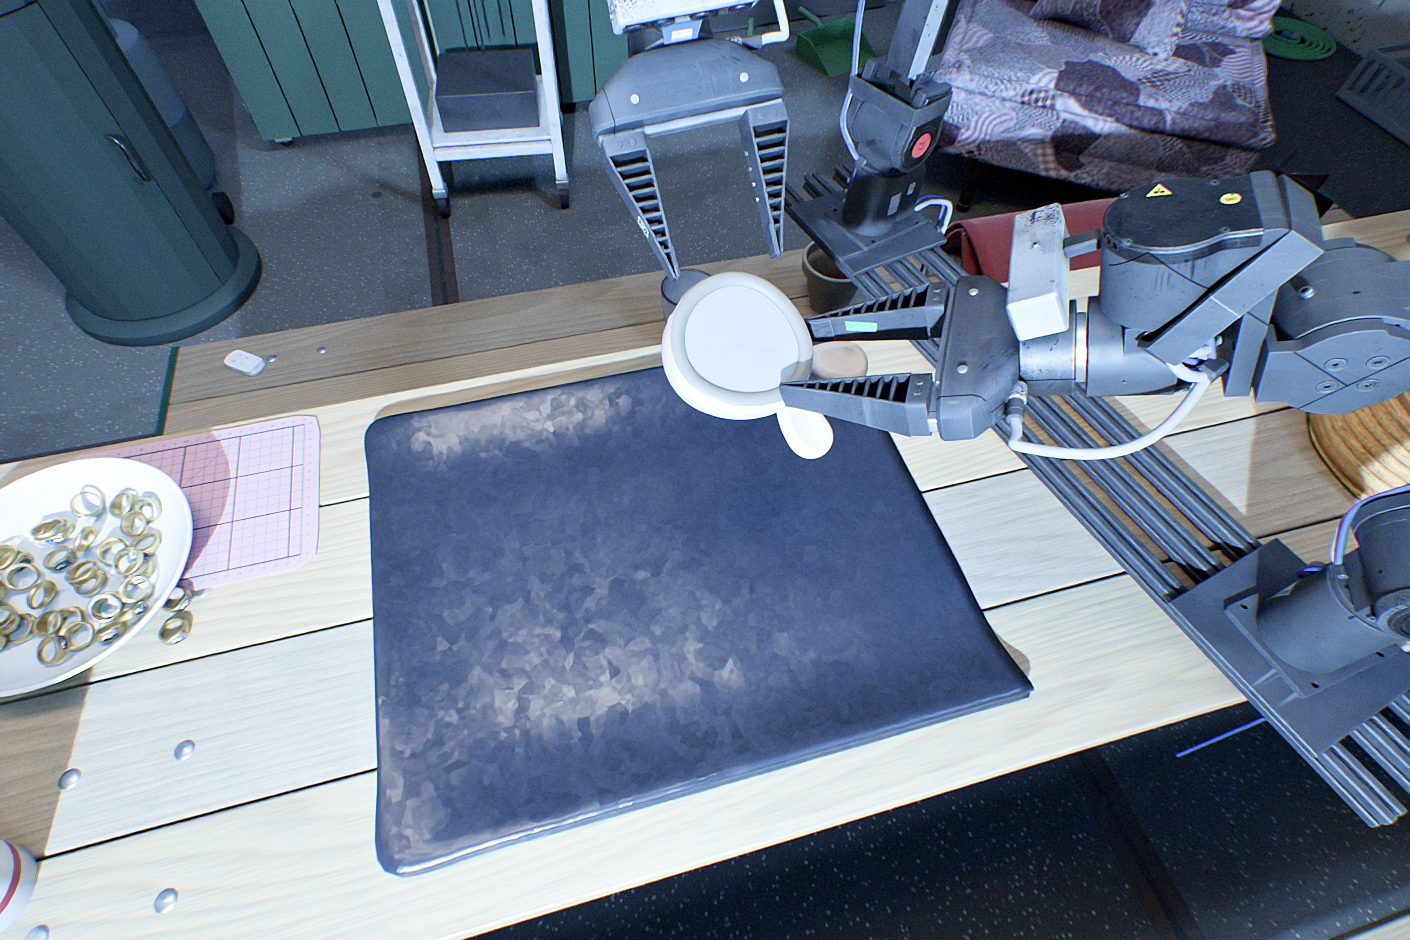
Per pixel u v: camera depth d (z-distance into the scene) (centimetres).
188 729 56.6
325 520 67.3
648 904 116.8
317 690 58.5
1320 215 136.1
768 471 71.1
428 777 54.0
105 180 155.0
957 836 123.3
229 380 115.8
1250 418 76.5
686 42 48.5
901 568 65.4
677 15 43.8
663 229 50.6
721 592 63.8
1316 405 38.0
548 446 72.5
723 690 59.1
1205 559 64.9
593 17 221.1
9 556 63.0
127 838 52.4
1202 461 73.2
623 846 52.6
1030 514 69.2
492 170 227.4
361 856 51.9
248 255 196.1
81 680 58.7
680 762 54.8
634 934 114.5
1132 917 117.2
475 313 125.2
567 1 215.7
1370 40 275.3
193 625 61.4
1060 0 195.8
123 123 153.6
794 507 68.9
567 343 121.6
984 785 127.9
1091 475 71.4
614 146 48.8
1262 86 186.9
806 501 69.3
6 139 142.0
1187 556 65.0
